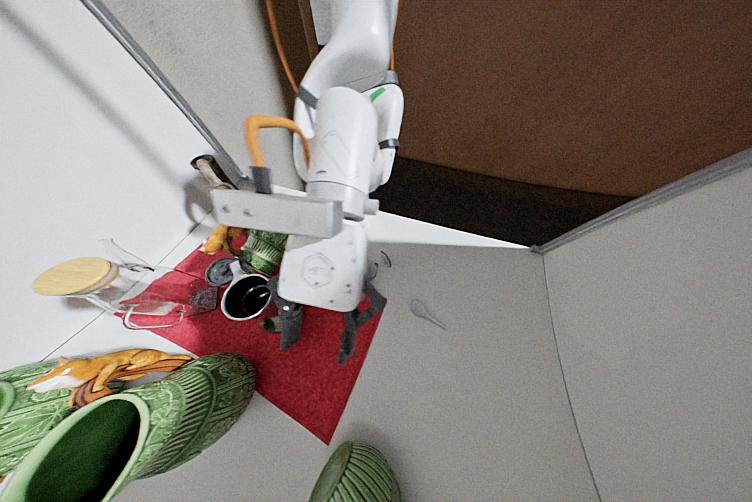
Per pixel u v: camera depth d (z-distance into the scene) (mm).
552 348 547
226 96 983
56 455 305
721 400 348
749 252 361
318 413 471
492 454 452
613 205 1808
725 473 343
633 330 428
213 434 370
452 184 1935
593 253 529
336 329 554
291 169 1550
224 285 449
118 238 558
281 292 219
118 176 532
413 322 569
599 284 497
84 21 477
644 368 407
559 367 528
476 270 647
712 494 349
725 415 345
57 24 457
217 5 910
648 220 460
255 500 423
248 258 518
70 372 314
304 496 423
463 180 1961
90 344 548
